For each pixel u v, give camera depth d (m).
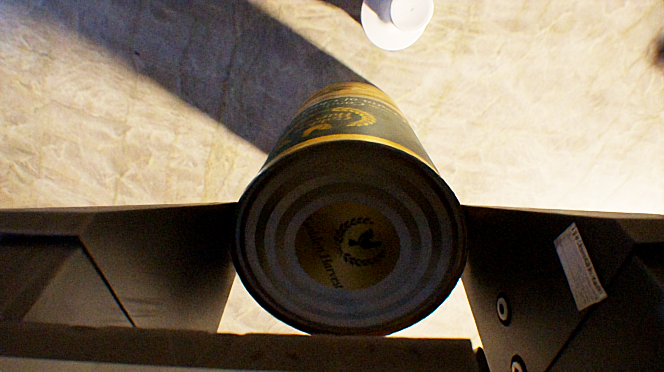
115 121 0.235
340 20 0.204
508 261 0.086
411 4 0.133
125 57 0.218
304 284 0.126
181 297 0.085
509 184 0.238
